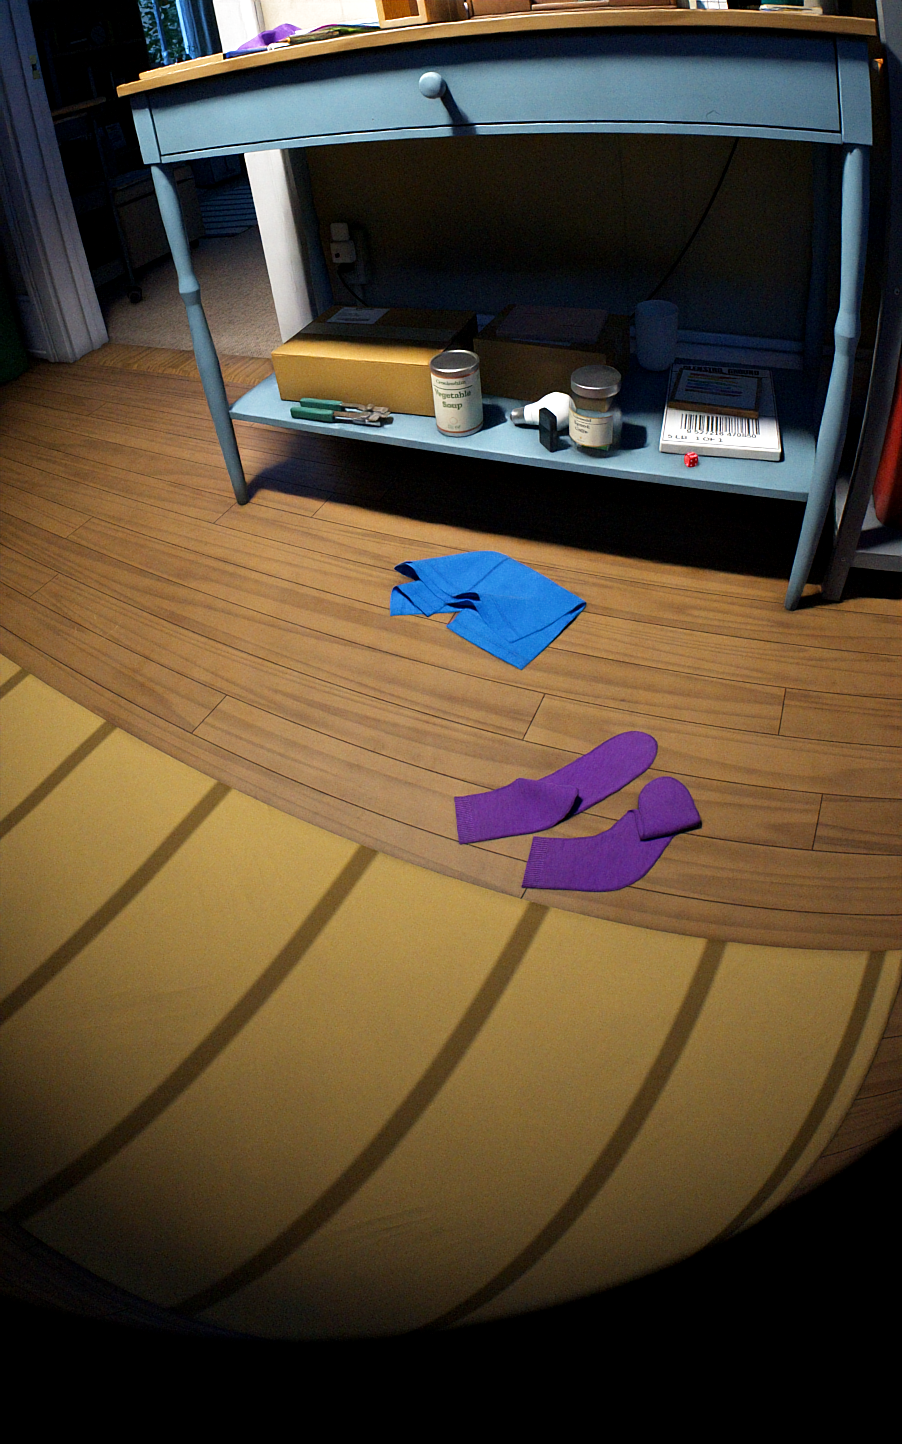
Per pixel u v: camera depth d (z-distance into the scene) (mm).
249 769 843
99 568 1302
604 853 615
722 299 1152
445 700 892
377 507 1329
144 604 1189
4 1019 498
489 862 650
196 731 917
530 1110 350
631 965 471
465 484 1338
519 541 1157
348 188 1505
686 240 1149
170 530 1380
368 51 863
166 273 3109
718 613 889
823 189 900
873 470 721
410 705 897
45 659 1089
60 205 2189
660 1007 412
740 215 1069
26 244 2196
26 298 2337
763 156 998
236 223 3712
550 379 1124
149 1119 390
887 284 632
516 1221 219
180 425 1779
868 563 766
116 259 2734
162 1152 350
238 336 2254
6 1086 410
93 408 1968
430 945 562
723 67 630
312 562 1220
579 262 1291
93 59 4343
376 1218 258
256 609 1135
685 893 531
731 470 873
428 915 598
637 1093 328
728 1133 230
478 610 1008
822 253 944
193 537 1347
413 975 533
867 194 588
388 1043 462
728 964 424
